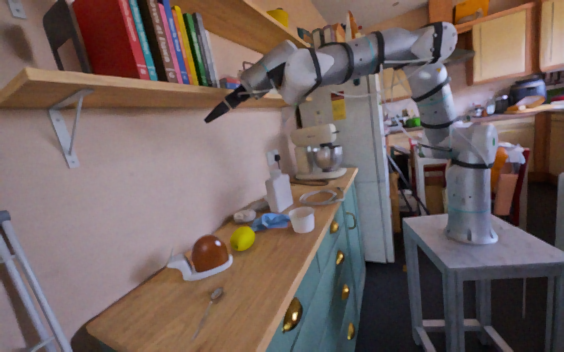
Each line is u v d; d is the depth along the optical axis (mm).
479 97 3204
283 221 886
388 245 1758
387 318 1355
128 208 655
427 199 2254
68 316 521
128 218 653
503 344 985
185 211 829
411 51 594
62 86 399
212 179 963
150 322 502
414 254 1056
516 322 1194
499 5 2898
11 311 447
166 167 774
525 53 2692
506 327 1179
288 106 1686
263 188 1323
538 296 1314
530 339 1104
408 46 586
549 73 2844
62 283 517
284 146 1622
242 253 720
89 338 552
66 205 534
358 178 1733
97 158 597
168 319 501
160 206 744
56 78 373
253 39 1192
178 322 487
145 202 701
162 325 487
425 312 1347
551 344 733
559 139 2396
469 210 785
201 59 688
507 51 2750
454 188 806
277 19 1234
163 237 744
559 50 2510
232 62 1154
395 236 2189
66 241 529
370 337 1261
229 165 1069
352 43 580
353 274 1321
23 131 481
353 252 1403
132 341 460
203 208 906
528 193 2532
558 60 2532
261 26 1061
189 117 880
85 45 579
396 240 2121
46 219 502
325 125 1370
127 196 656
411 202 2421
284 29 1148
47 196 506
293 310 557
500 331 1165
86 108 584
